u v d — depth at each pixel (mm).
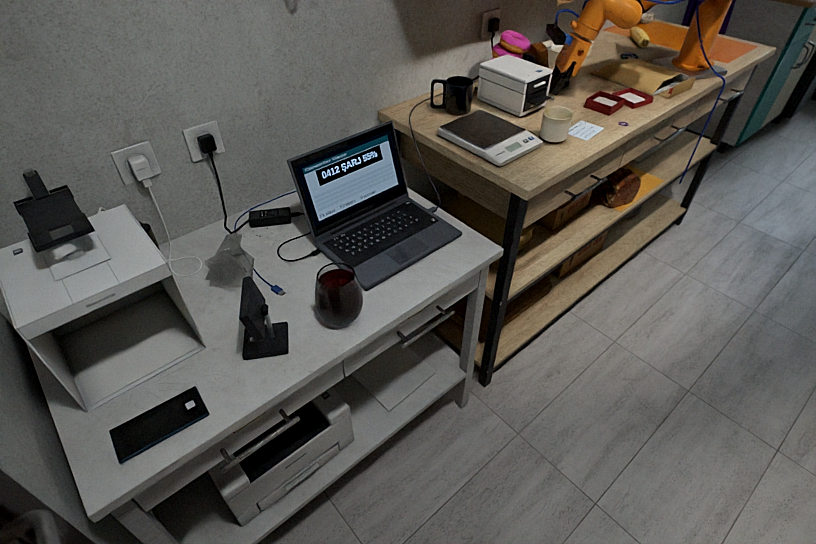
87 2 891
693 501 1492
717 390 1788
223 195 1287
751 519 1454
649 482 1535
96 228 897
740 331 2000
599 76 1692
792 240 2446
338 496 1498
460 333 1844
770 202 2696
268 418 971
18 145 933
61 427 858
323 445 1286
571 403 1745
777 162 3022
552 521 1447
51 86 920
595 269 2116
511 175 1210
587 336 1976
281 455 1203
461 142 1297
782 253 2370
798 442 1637
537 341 1956
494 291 1476
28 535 584
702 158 2177
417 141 1493
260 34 1133
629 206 1852
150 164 1110
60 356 924
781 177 2891
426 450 1610
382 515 1457
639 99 1549
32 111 921
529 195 1172
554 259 1621
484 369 1731
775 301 2128
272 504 1269
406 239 1229
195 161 1187
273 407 963
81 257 833
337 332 1023
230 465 896
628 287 2189
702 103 1771
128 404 893
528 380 1817
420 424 1680
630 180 1777
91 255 837
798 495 1507
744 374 1841
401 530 1426
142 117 1055
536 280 1588
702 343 1952
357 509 1470
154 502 871
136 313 1054
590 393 1776
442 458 1590
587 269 2115
